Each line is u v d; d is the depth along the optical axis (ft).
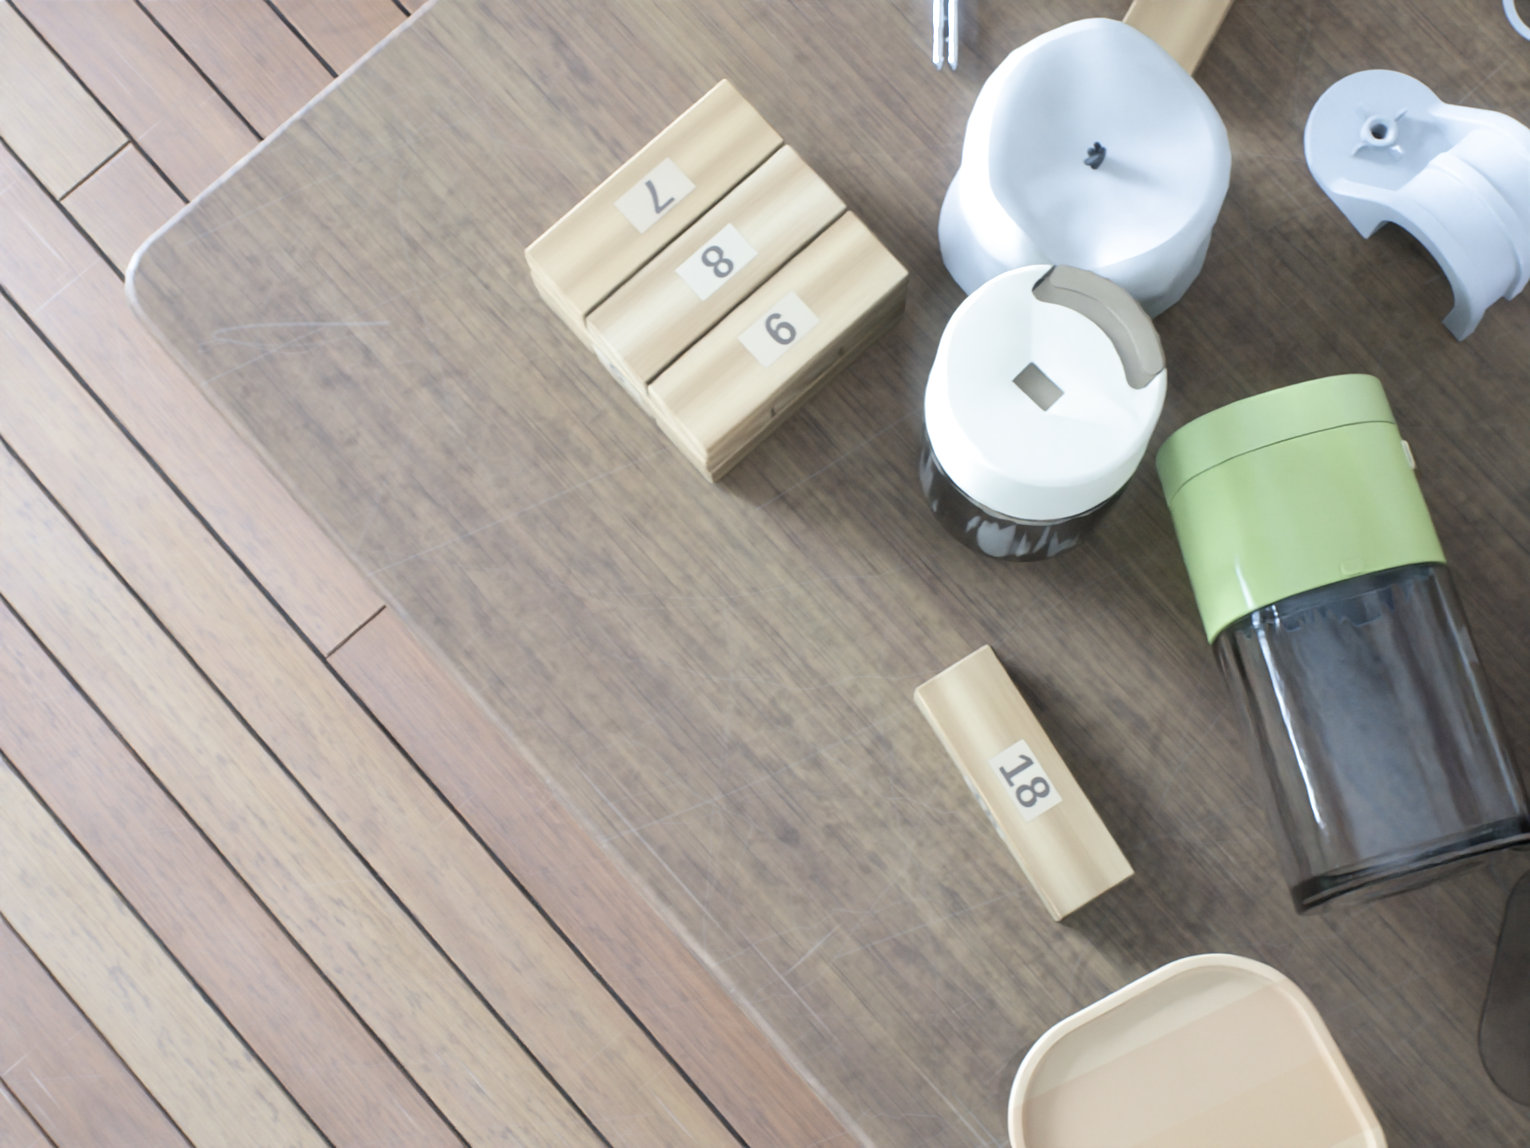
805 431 2.522
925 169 2.562
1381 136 2.554
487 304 2.552
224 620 4.978
